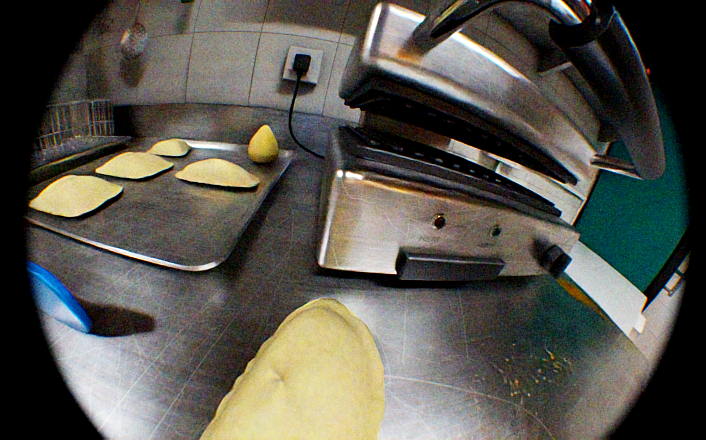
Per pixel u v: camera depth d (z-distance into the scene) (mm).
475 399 79
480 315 141
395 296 146
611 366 84
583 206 817
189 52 331
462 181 150
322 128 485
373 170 109
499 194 161
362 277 156
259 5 311
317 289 135
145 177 199
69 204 89
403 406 76
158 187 187
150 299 83
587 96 467
